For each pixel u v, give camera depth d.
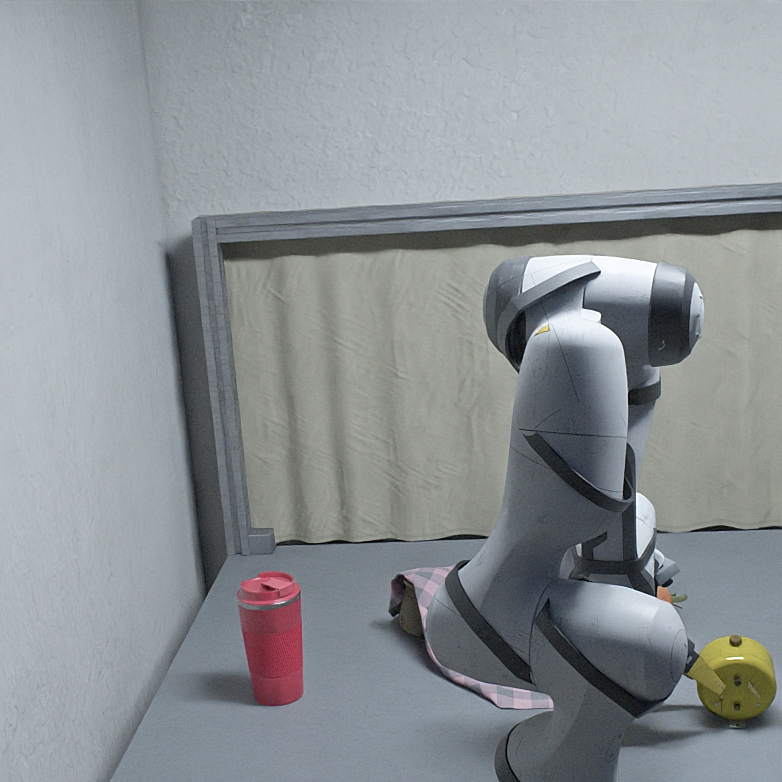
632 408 1.619
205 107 2.544
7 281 1.888
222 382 2.566
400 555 2.587
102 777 2.174
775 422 2.542
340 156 2.540
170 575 2.562
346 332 2.561
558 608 1.386
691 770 1.842
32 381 1.960
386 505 2.653
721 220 2.460
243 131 2.548
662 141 2.473
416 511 2.634
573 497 1.379
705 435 2.565
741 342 2.500
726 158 2.468
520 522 1.397
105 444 2.245
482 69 2.474
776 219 2.448
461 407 2.593
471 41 2.463
